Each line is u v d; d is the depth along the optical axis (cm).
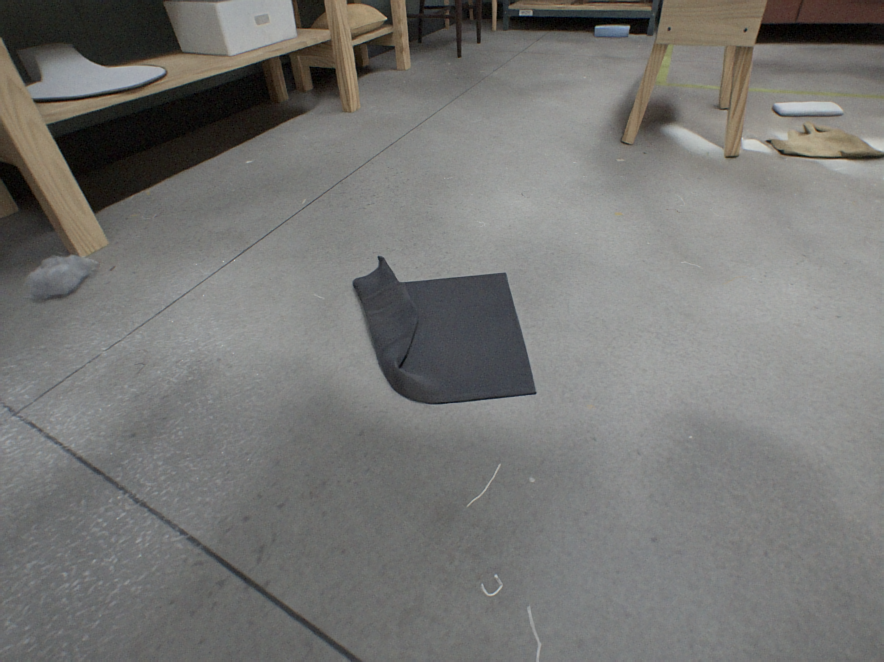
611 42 258.8
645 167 122.3
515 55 242.4
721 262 86.6
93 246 99.4
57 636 43.9
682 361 67.5
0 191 113.5
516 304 79.5
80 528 51.9
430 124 158.2
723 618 42.4
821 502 50.5
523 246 94.0
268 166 135.0
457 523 50.4
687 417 59.8
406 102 181.2
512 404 62.7
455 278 85.6
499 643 41.6
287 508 52.5
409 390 63.8
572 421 60.1
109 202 120.0
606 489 52.6
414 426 60.6
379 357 69.6
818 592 43.9
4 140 85.7
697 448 56.2
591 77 199.3
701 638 41.3
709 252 89.4
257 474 56.1
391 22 267.7
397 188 118.6
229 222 108.3
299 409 63.7
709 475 53.4
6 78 81.6
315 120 168.3
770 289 79.7
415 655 41.2
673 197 108.1
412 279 86.7
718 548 47.1
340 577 46.6
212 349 74.0
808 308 75.4
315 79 217.1
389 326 73.6
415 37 293.3
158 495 54.5
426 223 103.3
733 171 117.9
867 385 62.7
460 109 170.4
